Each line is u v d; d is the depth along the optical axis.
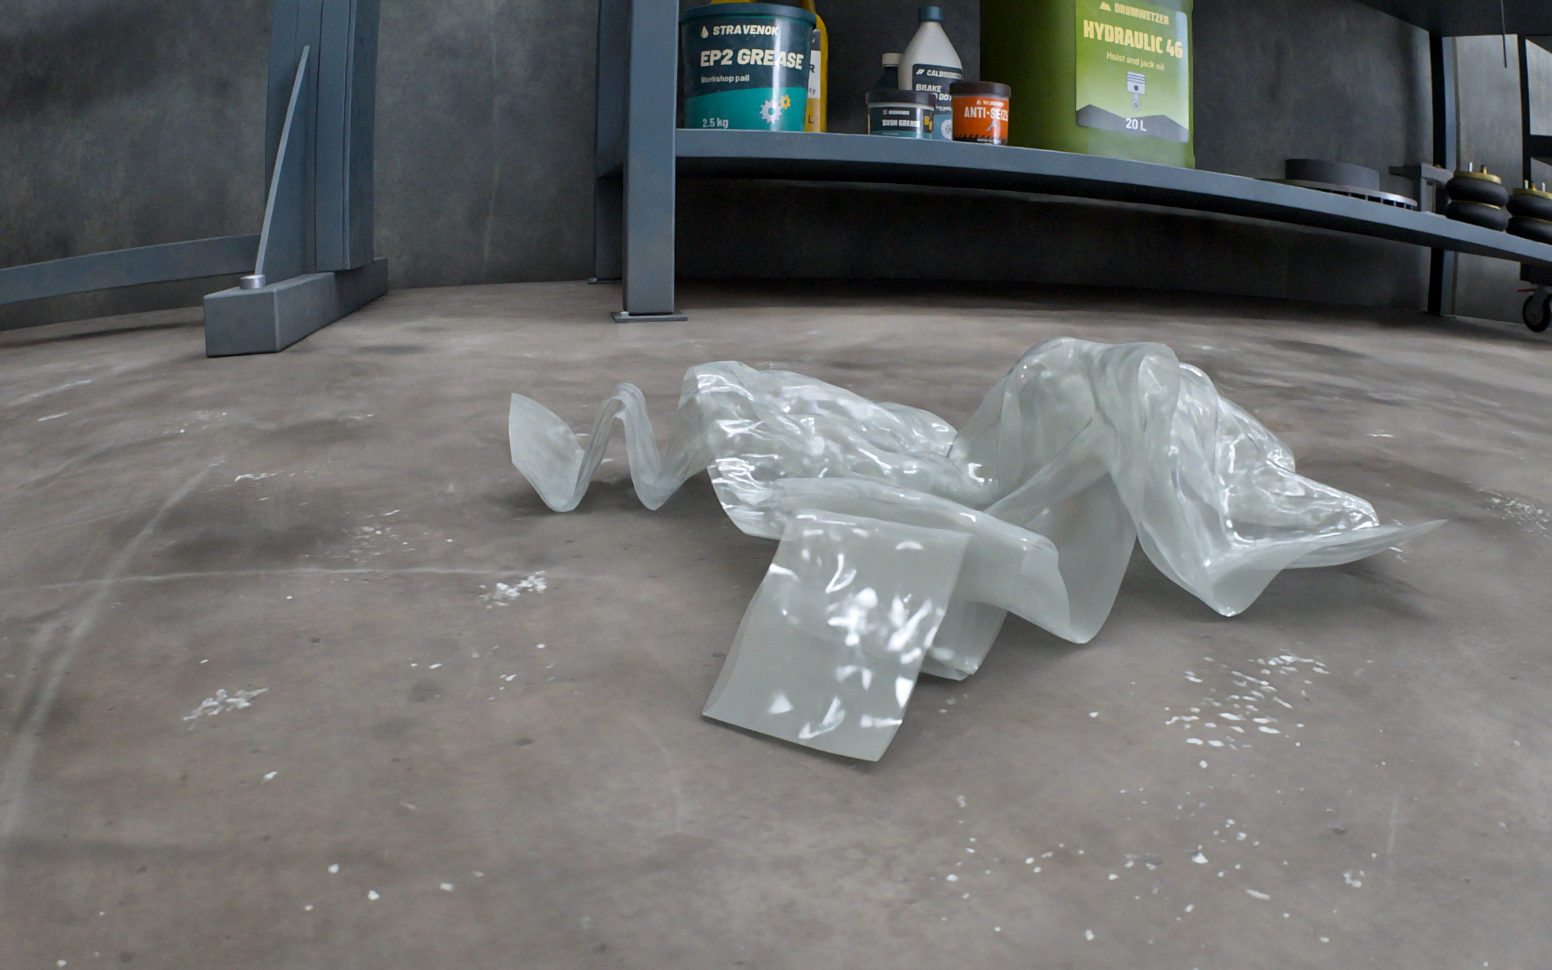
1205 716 0.215
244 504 0.363
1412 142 1.983
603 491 0.393
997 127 1.165
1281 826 0.168
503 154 1.530
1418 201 1.732
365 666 0.233
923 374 0.692
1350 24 1.856
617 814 0.179
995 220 1.772
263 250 0.861
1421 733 0.197
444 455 0.447
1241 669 0.238
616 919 0.149
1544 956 0.114
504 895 0.152
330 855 0.157
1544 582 0.288
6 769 0.159
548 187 1.565
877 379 0.666
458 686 0.227
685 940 0.145
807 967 0.139
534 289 1.441
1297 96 1.867
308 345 0.858
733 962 0.140
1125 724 0.214
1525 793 0.164
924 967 0.139
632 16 0.914
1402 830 0.160
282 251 0.929
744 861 0.166
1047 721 0.217
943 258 1.767
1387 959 0.125
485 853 0.164
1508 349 1.300
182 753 0.182
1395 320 1.642
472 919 0.145
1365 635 0.255
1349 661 0.239
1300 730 0.205
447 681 0.229
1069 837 0.172
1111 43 1.241
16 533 0.312
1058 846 0.169
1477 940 0.123
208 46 1.334
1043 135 1.280
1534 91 2.071
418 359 0.750
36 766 0.164
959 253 1.772
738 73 1.066
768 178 1.558
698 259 1.661
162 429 0.503
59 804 0.153
